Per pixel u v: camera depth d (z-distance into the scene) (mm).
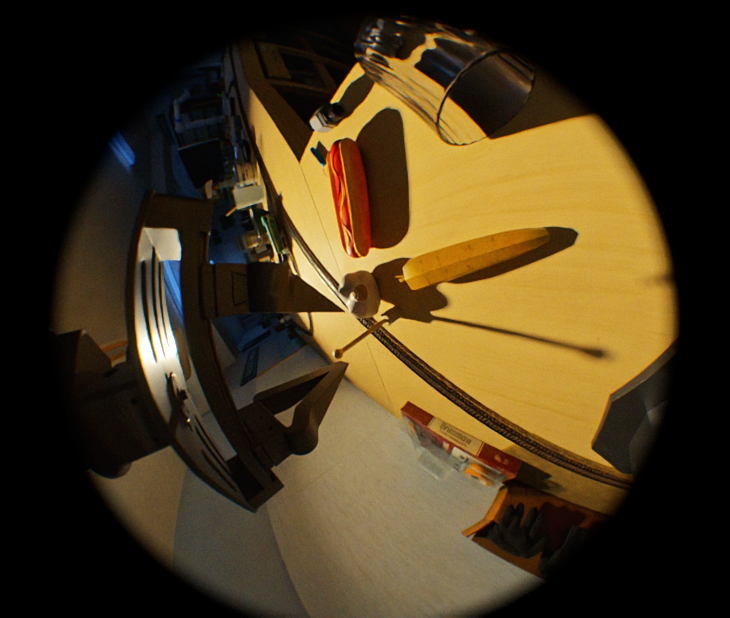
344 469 351
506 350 109
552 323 66
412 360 228
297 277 66
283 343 1661
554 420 74
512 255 65
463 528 120
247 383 1074
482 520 112
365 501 250
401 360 252
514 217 59
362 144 98
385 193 123
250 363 1427
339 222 160
